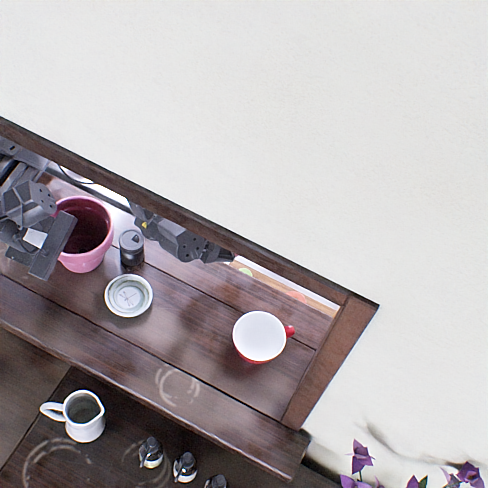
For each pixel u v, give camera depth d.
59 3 0.806
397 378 1.127
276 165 0.851
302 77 0.720
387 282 0.932
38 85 0.956
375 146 0.748
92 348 1.533
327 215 0.880
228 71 0.764
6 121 1.063
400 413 1.220
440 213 0.782
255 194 0.917
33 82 0.956
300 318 1.610
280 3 0.661
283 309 1.616
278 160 0.841
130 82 0.858
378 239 0.870
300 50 0.694
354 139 0.755
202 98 0.818
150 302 1.569
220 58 0.754
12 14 0.862
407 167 0.750
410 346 1.032
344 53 0.671
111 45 0.821
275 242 0.984
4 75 0.976
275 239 0.978
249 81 0.760
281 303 1.623
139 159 0.981
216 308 1.602
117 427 1.611
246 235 1.005
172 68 0.802
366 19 0.630
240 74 0.759
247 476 1.588
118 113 0.919
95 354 1.527
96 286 1.599
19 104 1.016
